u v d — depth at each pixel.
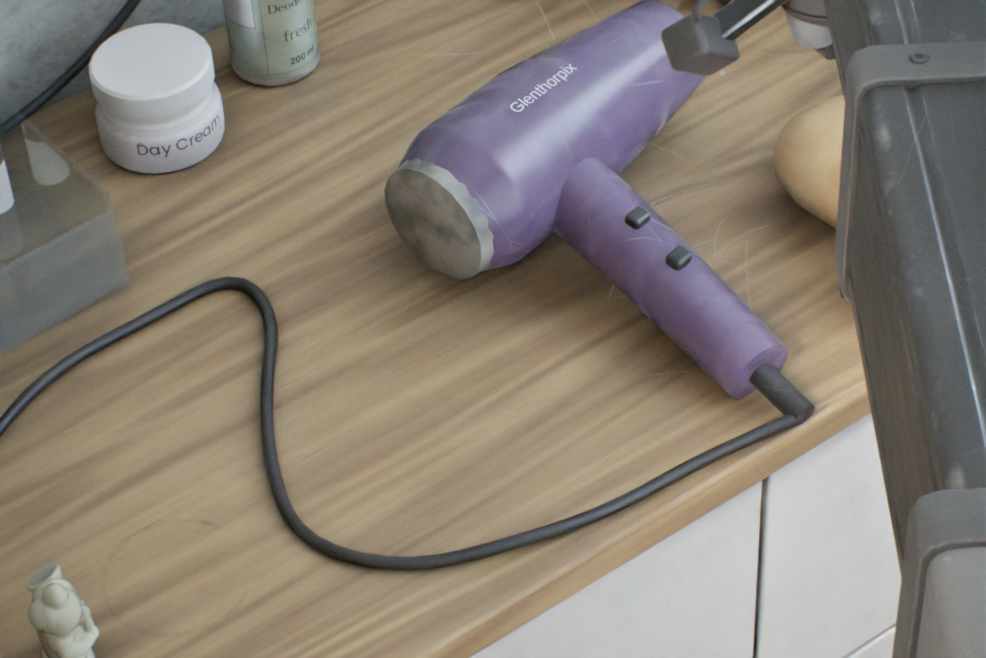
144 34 1.260
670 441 1.111
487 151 1.141
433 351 1.159
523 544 1.066
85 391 1.150
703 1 0.909
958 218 0.580
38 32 1.293
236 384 1.149
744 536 1.155
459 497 1.093
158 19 1.340
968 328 0.556
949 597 0.491
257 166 1.260
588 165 1.165
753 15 0.929
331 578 1.063
